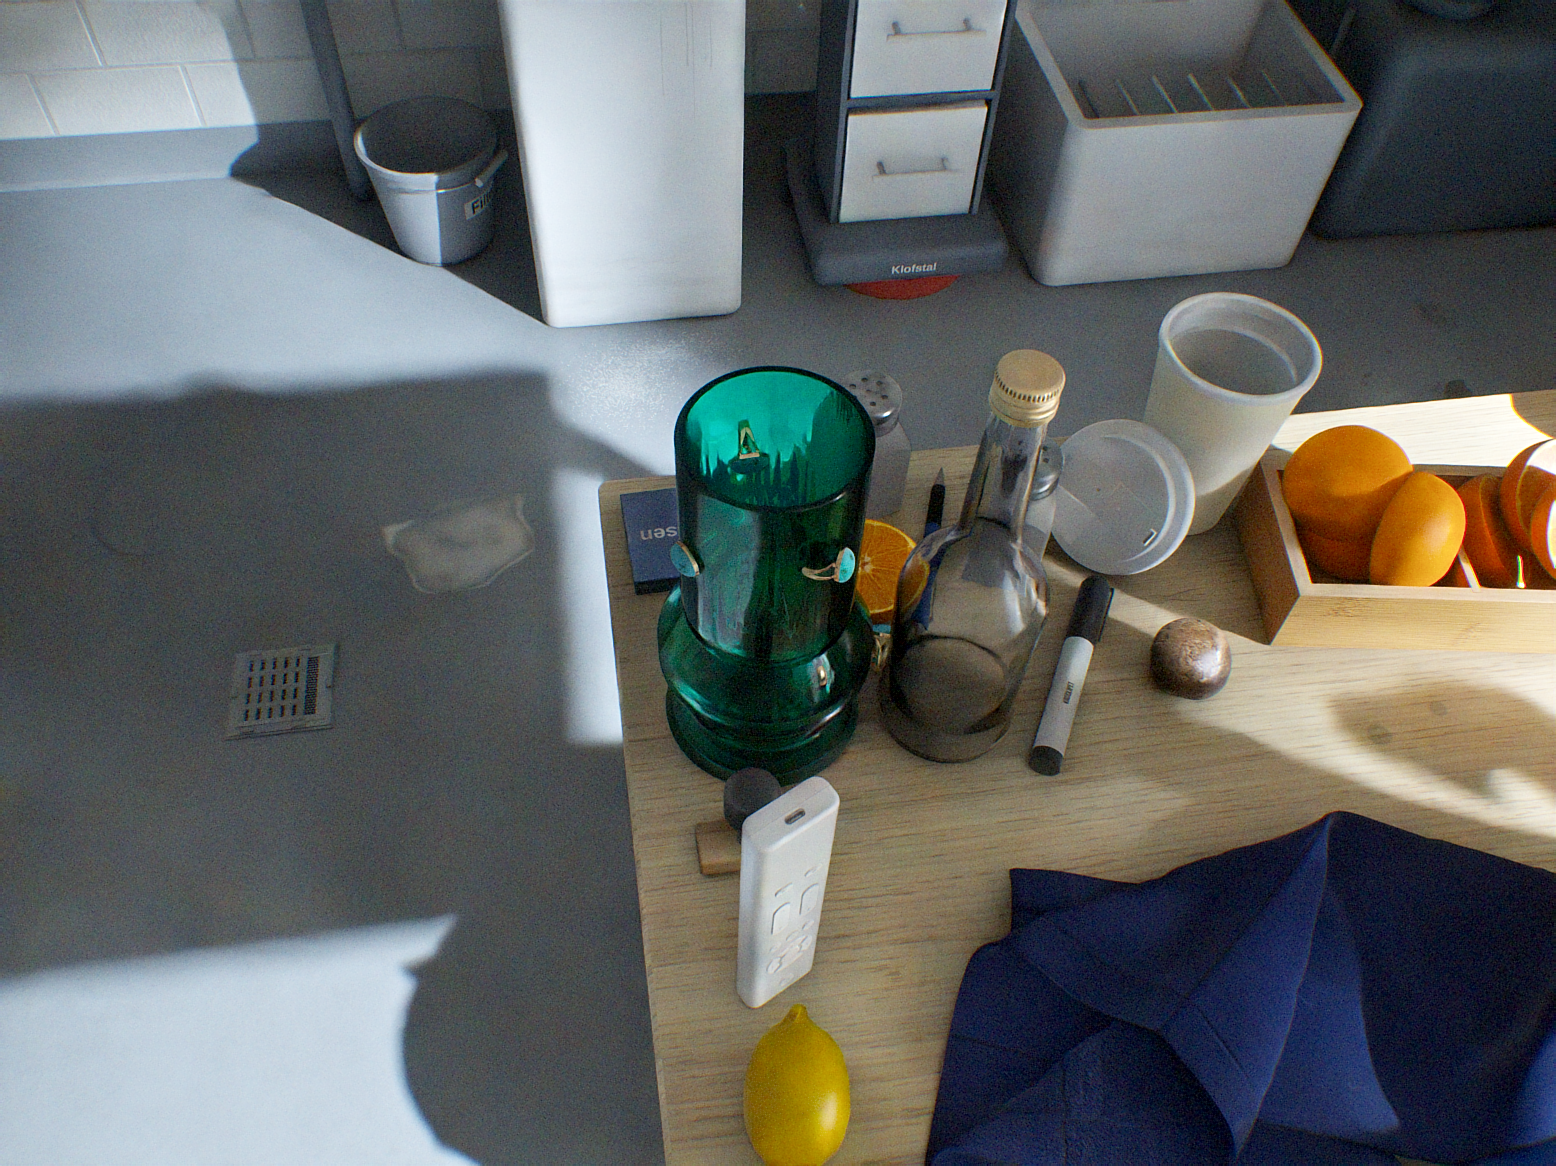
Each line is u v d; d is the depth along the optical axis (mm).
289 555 1851
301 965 1486
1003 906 655
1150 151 2063
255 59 2221
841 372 2119
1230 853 657
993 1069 601
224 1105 1390
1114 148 2047
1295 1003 609
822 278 2155
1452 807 699
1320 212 2316
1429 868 671
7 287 2178
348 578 1830
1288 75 2238
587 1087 1413
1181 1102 588
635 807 683
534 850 1584
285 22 2177
